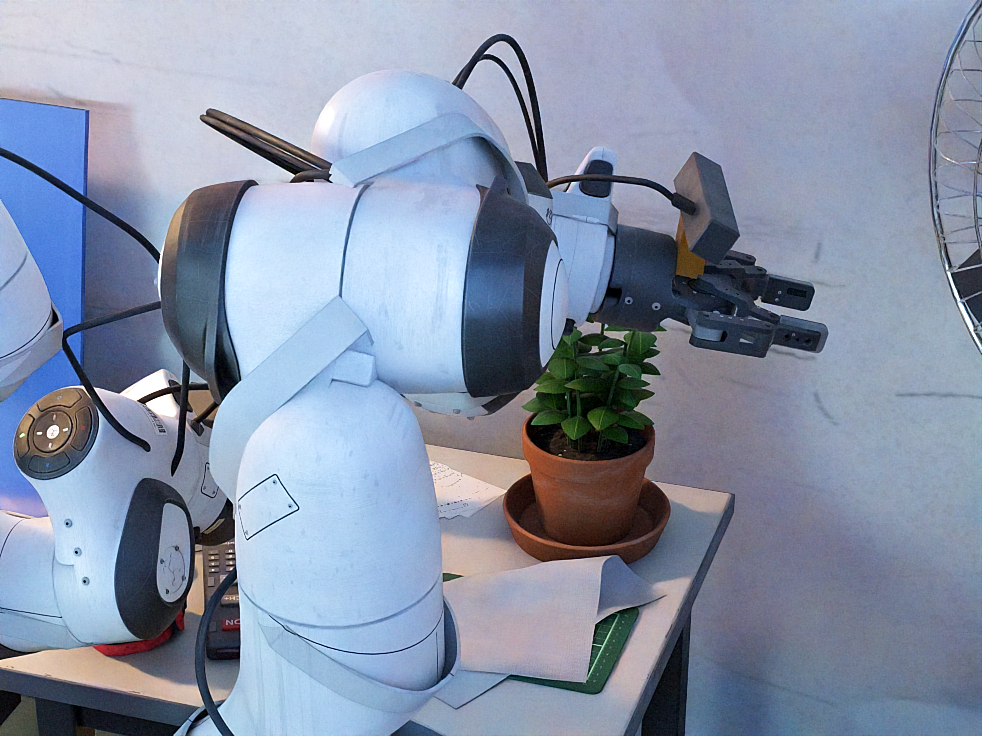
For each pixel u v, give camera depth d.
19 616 1.646
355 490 1.175
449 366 1.216
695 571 2.031
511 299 1.197
